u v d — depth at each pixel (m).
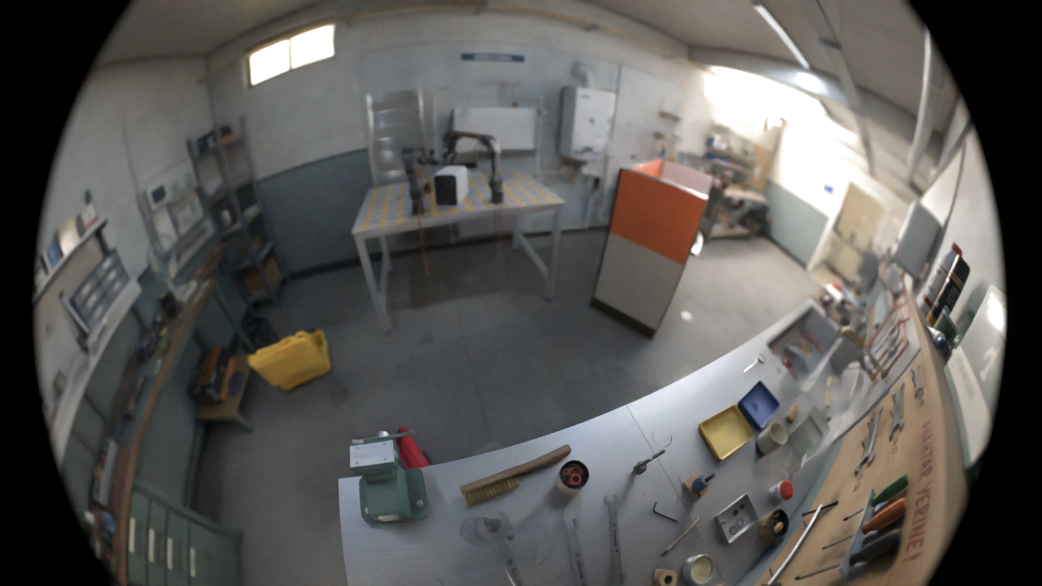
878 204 2.375
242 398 1.418
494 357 1.984
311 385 1.643
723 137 3.203
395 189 2.104
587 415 1.659
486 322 2.245
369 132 2.028
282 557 0.748
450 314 2.294
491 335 2.142
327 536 0.941
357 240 1.549
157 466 0.464
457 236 3.038
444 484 0.549
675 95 2.603
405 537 0.443
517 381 1.840
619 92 2.466
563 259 3.024
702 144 3.203
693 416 0.687
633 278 2.024
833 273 3.906
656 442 0.636
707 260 3.323
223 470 0.964
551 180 2.969
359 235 1.536
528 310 2.376
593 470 0.589
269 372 1.300
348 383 1.706
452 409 1.652
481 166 2.629
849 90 0.541
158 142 0.539
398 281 2.608
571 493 0.539
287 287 2.476
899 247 0.418
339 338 2.007
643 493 0.536
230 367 1.322
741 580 0.307
